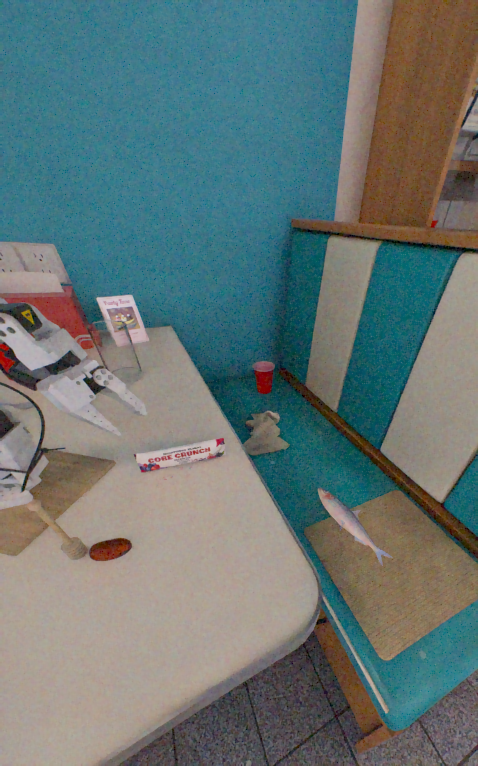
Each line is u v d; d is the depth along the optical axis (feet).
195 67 2.688
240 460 1.766
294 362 4.304
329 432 3.429
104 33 2.425
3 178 2.580
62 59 2.407
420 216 3.246
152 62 2.580
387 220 3.623
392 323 2.571
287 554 1.292
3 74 2.347
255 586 1.181
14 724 0.888
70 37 2.377
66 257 2.983
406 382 2.616
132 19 2.446
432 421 2.415
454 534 2.434
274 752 2.555
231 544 1.323
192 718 2.698
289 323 4.196
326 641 2.739
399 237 2.349
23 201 2.684
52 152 2.605
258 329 4.296
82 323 2.883
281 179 3.383
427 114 2.962
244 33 2.716
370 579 2.056
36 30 2.314
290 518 2.451
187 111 2.796
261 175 3.282
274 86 2.962
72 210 2.826
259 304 4.086
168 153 2.883
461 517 2.371
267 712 2.733
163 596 1.146
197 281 3.586
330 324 3.353
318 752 2.562
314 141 3.330
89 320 3.351
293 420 3.606
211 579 1.199
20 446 1.340
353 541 2.285
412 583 2.046
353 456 3.100
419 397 2.478
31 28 2.303
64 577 1.200
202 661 0.991
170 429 1.993
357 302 2.899
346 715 2.735
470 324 2.003
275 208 3.513
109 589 1.164
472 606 1.960
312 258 3.406
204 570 1.227
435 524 2.437
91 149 2.679
